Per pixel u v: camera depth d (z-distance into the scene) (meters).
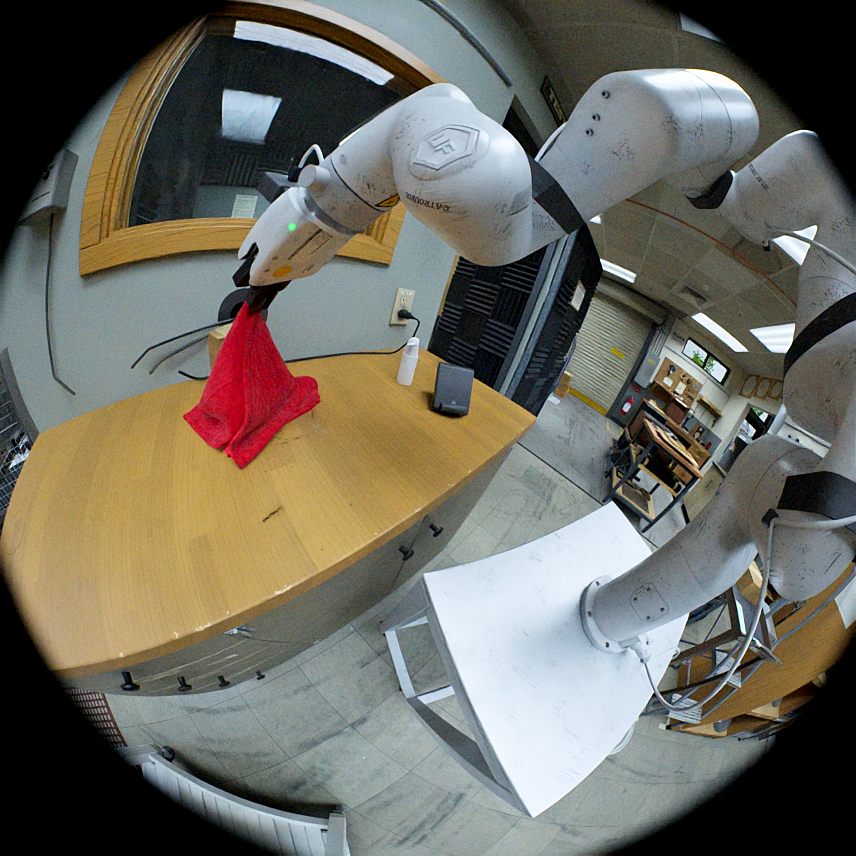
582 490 1.819
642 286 2.574
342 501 0.232
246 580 0.117
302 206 0.103
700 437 2.491
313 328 0.472
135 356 0.150
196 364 0.279
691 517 1.620
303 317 0.435
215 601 0.085
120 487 0.077
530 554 0.261
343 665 0.464
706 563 0.081
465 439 0.406
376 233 0.436
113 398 0.123
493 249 0.124
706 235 0.555
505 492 1.574
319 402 0.360
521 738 0.056
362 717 0.294
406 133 0.058
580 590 0.217
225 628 0.081
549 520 1.429
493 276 1.717
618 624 0.138
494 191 0.063
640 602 0.128
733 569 0.055
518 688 0.108
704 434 2.644
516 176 0.058
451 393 0.449
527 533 1.295
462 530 1.216
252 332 0.207
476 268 1.788
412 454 0.334
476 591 0.205
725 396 2.171
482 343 1.976
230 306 0.285
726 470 1.470
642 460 1.474
